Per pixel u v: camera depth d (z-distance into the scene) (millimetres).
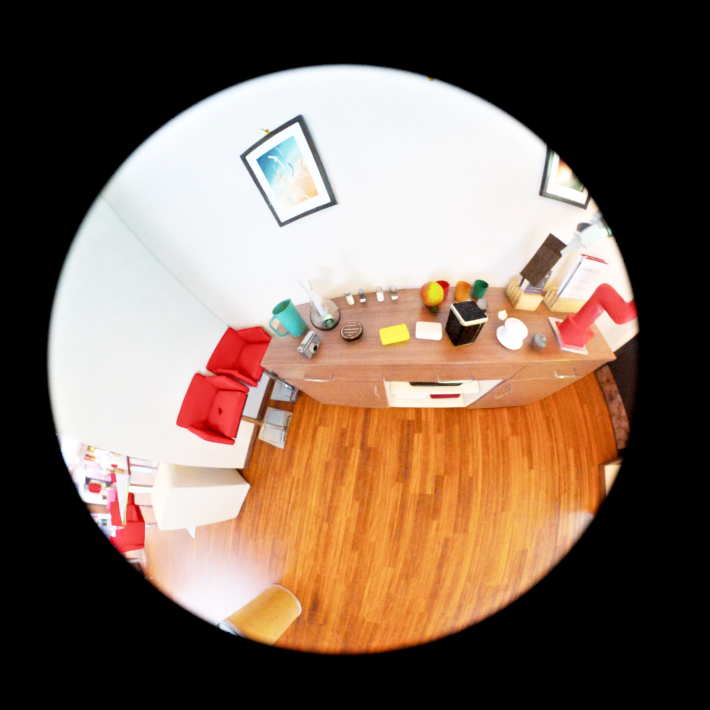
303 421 1513
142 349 614
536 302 401
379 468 1090
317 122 187
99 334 330
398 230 510
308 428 1458
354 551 752
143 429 566
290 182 369
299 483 1188
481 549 465
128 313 500
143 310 598
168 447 709
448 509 748
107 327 376
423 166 275
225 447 1200
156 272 634
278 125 183
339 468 1179
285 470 1287
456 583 364
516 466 689
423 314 630
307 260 702
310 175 349
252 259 705
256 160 279
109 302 366
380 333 616
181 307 877
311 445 1358
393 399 1249
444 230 456
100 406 318
